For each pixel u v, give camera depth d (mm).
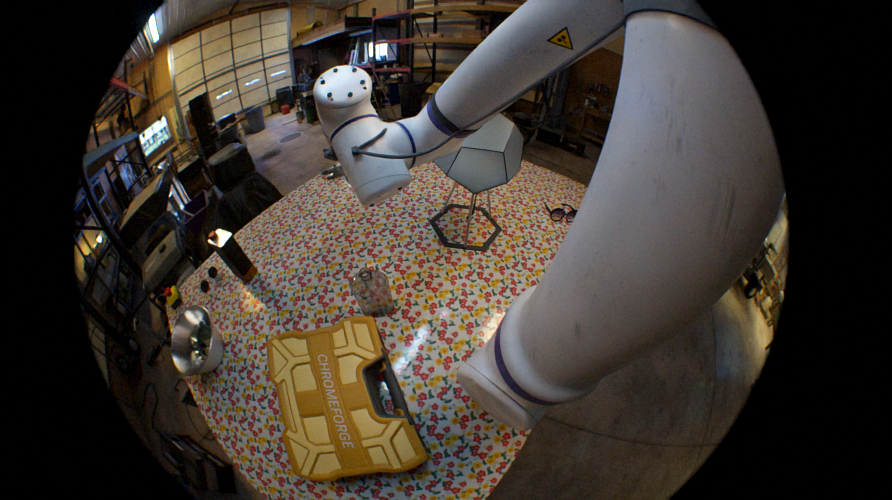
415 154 310
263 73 4757
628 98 63
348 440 277
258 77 4696
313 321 559
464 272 700
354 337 436
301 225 831
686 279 51
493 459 316
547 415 890
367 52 6224
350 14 5206
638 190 69
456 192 998
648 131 55
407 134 365
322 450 249
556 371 151
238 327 500
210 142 2170
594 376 127
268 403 364
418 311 604
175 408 463
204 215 1539
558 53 164
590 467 546
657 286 65
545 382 168
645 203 66
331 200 946
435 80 5893
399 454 269
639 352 87
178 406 496
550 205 964
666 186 53
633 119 63
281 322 542
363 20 3958
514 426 239
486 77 236
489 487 258
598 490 373
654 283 67
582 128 4250
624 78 63
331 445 262
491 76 231
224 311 527
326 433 281
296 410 300
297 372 364
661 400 697
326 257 723
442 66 5451
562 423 837
